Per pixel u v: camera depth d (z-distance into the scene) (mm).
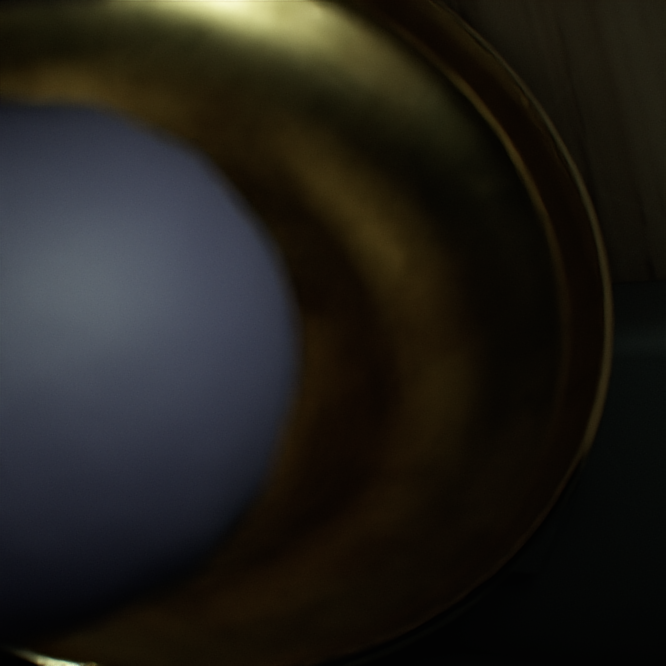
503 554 90
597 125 117
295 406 134
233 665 86
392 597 94
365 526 104
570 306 109
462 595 87
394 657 160
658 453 119
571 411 102
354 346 126
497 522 98
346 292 127
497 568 89
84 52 119
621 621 134
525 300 113
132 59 121
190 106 125
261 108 125
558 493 93
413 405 115
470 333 114
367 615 92
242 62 123
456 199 119
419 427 112
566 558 133
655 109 113
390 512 104
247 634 90
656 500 122
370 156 123
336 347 129
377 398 120
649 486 121
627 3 109
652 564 127
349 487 112
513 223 116
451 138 120
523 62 118
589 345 104
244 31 122
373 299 124
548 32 114
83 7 117
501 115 117
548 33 114
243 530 123
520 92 114
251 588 97
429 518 101
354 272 126
